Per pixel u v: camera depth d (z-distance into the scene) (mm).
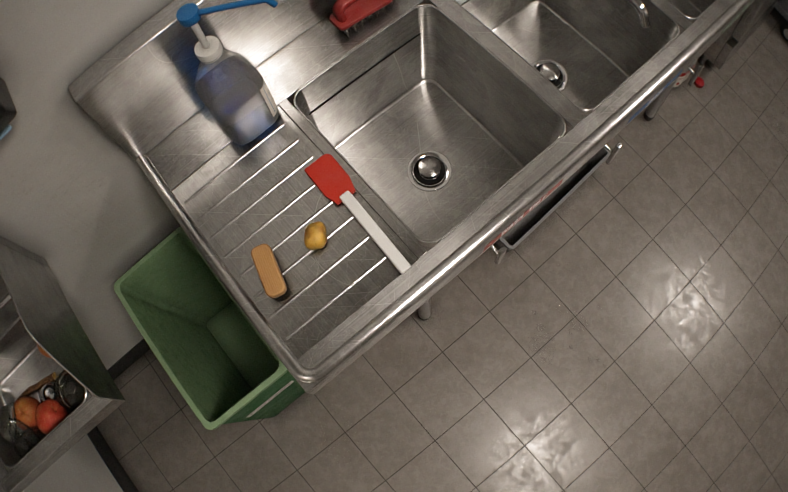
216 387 1551
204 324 1927
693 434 1675
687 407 1704
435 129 1369
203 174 1088
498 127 1296
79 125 980
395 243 1013
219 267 1014
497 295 1879
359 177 1049
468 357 1834
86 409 1030
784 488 1550
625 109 1022
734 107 1977
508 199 1010
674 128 1976
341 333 975
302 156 1077
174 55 955
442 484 1731
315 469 1782
